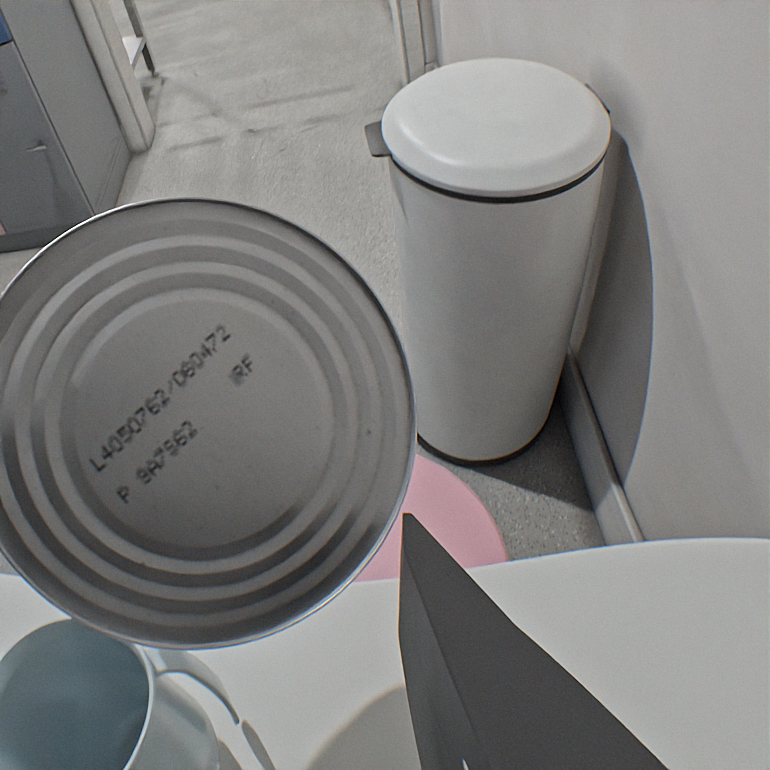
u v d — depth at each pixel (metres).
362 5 2.632
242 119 2.112
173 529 0.084
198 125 2.168
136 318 0.096
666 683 0.174
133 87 2.059
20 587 0.281
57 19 1.698
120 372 0.092
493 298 0.674
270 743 0.193
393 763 0.178
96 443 0.088
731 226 0.434
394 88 1.989
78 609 0.078
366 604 0.230
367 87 2.044
